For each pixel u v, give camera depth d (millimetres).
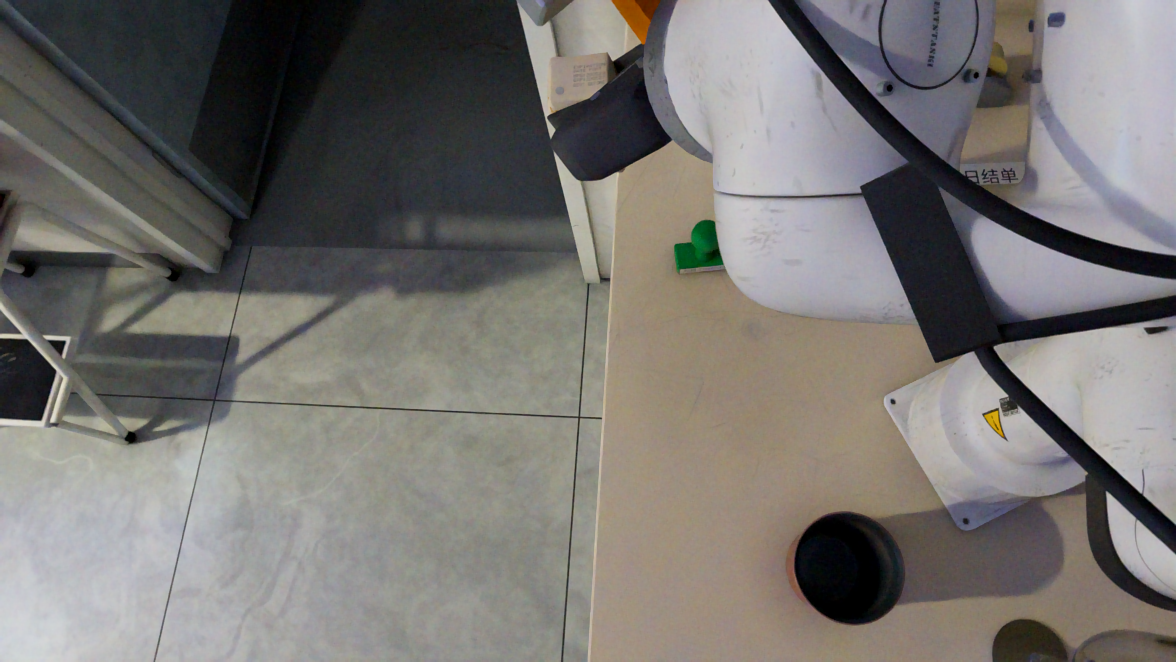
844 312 214
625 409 660
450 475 1457
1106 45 172
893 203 191
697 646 589
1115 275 177
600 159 322
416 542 1418
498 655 1337
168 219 1479
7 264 1631
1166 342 365
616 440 651
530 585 1374
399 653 1352
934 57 182
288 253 1659
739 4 197
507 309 1568
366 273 1625
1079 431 443
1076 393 431
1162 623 566
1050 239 148
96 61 1215
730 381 660
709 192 727
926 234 190
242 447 1512
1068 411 440
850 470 625
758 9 190
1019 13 767
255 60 1687
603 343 1525
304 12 1901
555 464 1448
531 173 1678
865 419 639
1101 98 175
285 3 1808
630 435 651
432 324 1571
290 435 1512
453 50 1817
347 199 1695
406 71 1807
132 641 1397
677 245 693
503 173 1684
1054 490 535
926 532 603
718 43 210
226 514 1467
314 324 1594
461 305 1580
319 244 1660
